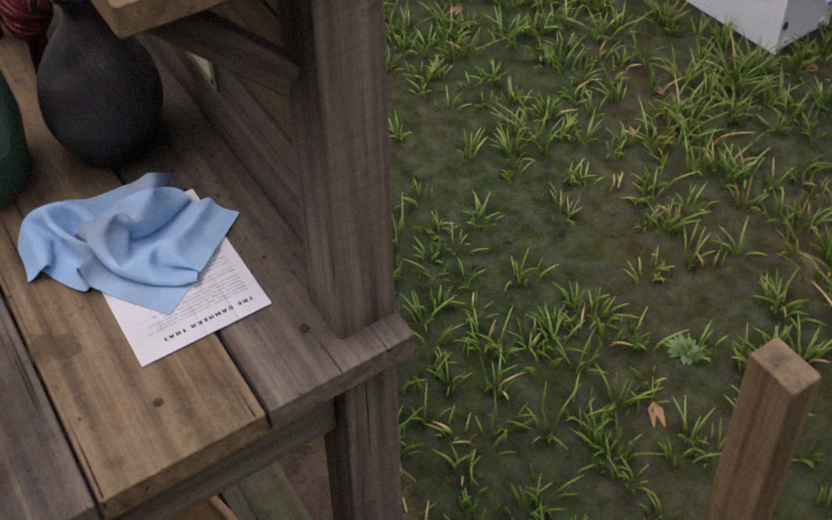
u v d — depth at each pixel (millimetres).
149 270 929
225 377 867
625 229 2275
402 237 2268
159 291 933
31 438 826
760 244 2235
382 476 1051
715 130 2436
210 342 894
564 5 2853
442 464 1858
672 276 2174
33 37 1094
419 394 1967
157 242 944
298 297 930
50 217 955
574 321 2090
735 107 2550
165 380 865
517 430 1907
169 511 915
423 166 2432
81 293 936
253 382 865
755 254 2214
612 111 2570
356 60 733
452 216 2312
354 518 1069
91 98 981
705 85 2605
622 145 2454
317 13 691
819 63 2703
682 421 1916
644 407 1940
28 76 1173
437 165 2434
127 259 952
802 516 1773
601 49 2726
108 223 940
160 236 982
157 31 647
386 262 872
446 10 2904
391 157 2456
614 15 2809
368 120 771
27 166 1038
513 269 2180
